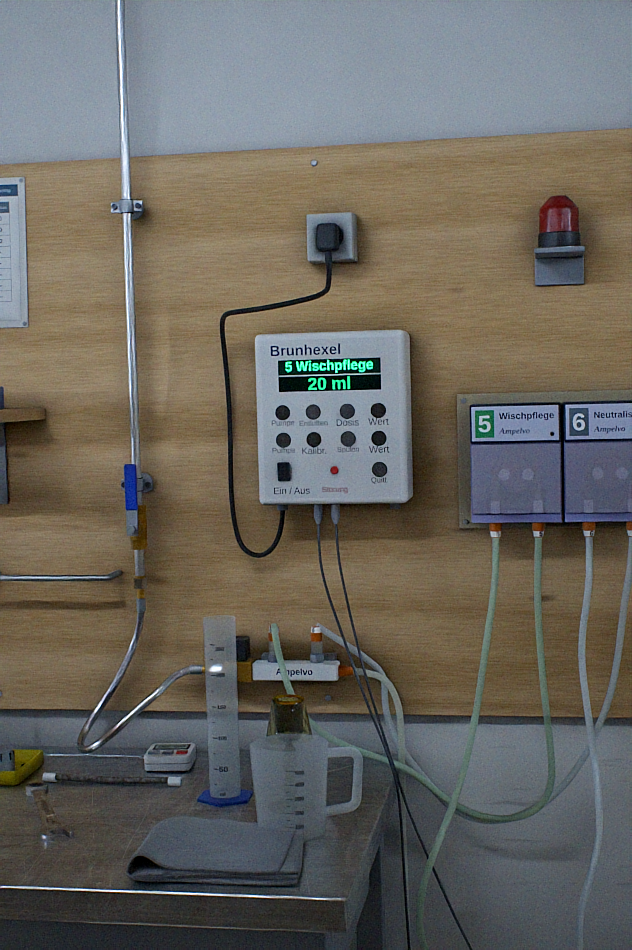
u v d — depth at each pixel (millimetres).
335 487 1973
